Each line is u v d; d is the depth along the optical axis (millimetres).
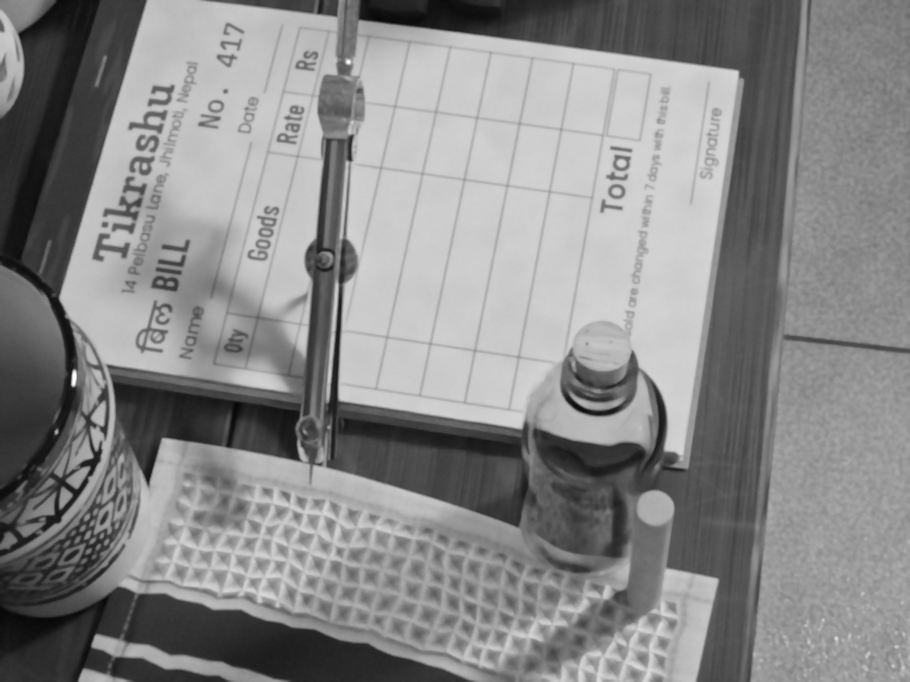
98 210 631
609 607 576
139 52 655
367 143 637
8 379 573
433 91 643
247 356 608
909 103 1622
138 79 651
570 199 625
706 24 659
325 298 577
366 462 603
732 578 581
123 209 631
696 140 631
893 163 1600
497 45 649
